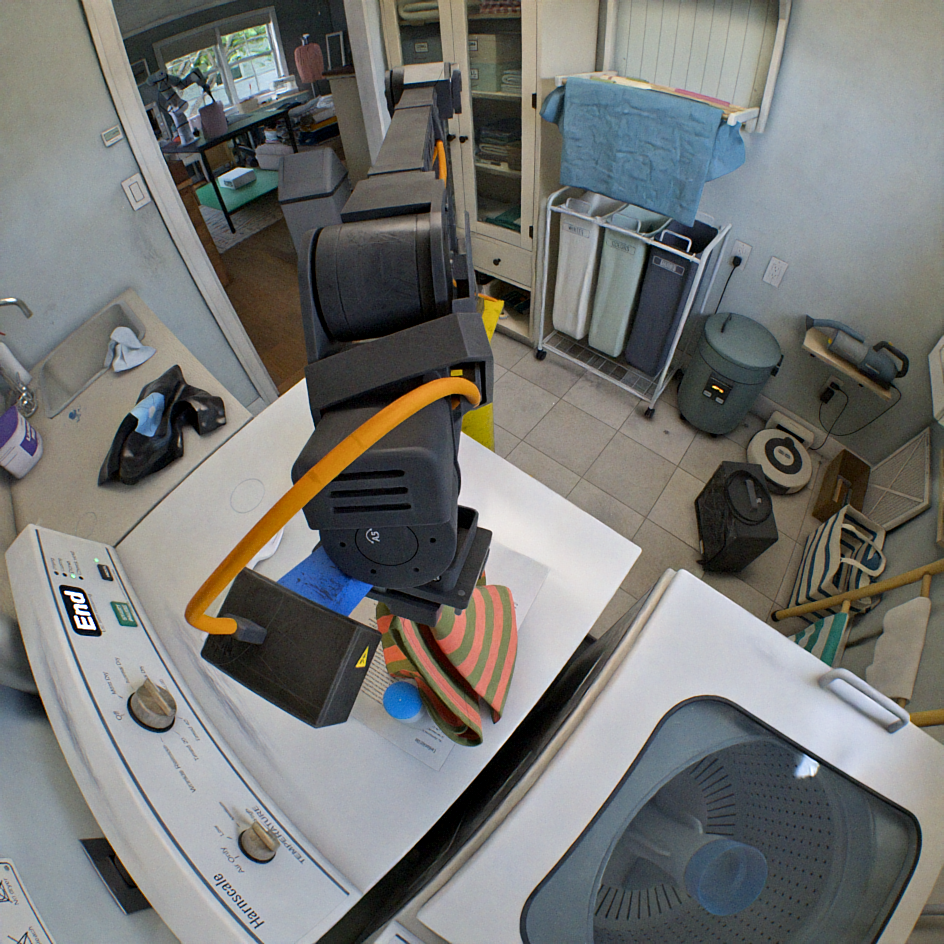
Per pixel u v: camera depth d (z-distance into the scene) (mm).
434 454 142
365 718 466
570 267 1598
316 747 445
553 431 1849
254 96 4565
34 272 818
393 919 329
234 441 716
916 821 279
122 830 241
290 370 2150
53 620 359
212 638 156
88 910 183
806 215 1142
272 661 152
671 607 501
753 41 809
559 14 923
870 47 567
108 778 269
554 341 2175
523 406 1933
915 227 867
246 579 168
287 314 2448
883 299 1117
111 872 263
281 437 715
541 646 513
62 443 748
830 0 533
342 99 1701
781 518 1564
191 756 372
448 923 308
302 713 142
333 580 181
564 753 415
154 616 534
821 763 367
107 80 646
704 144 907
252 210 3590
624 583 1465
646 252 1374
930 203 773
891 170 810
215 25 3282
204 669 494
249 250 3048
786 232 1239
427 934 317
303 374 2124
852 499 1531
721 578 1447
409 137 254
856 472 1577
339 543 170
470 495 637
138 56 2832
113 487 670
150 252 1136
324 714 143
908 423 1305
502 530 604
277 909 256
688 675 452
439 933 301
